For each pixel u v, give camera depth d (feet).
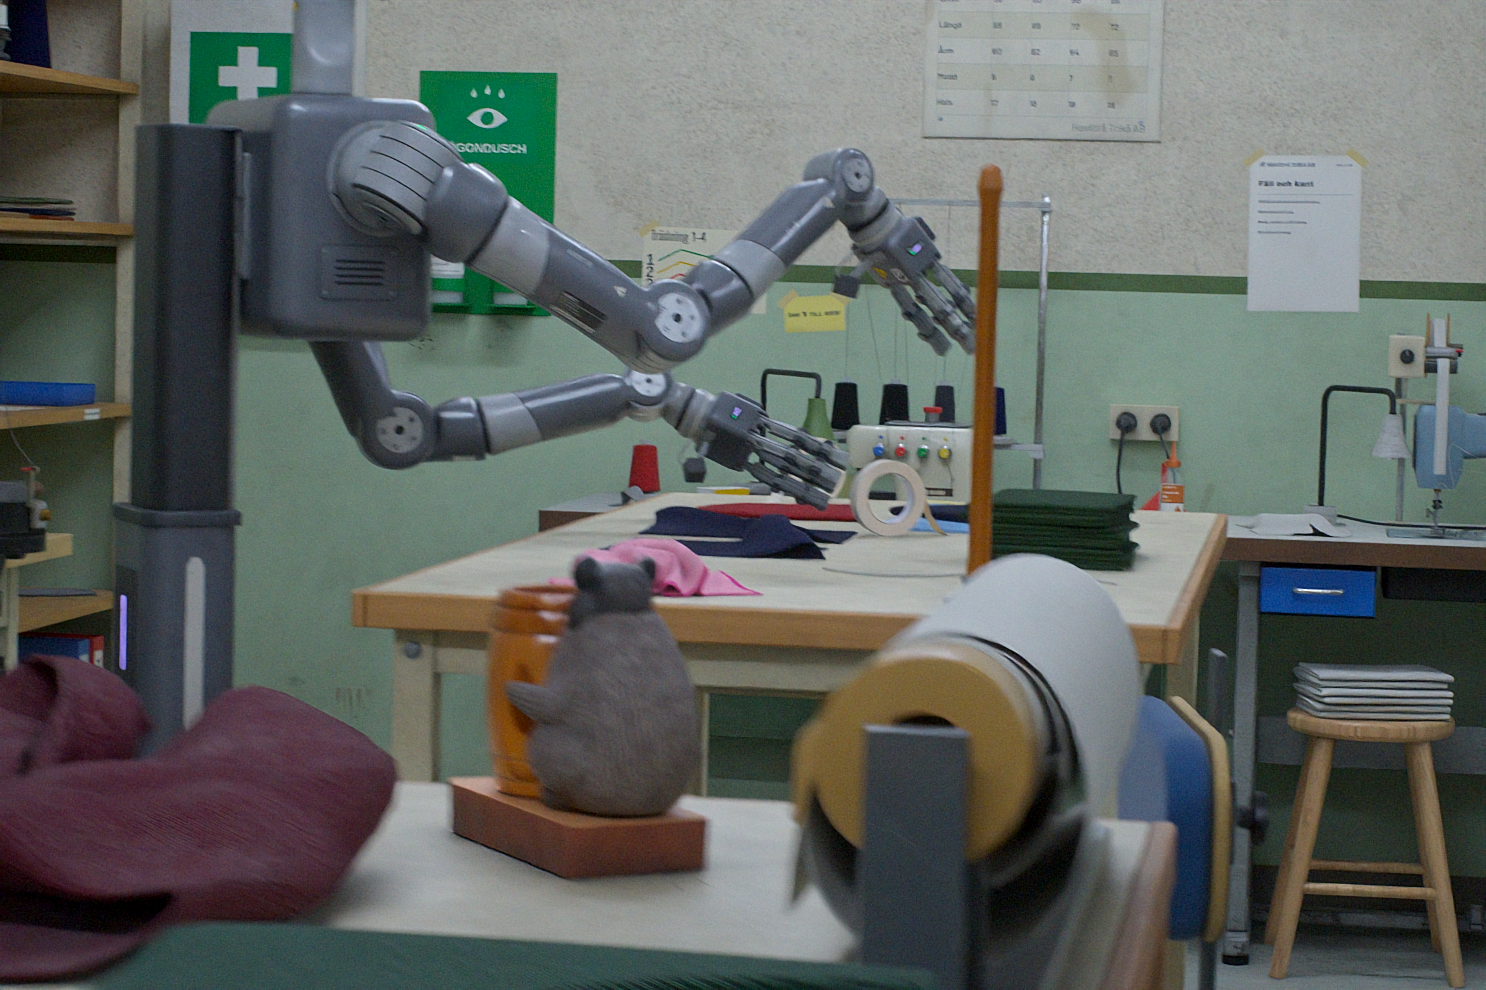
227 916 4.730
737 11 21.604
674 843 5.486
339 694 22.306
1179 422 21.286
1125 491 21.368
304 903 4.871
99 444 22.482
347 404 13.233
